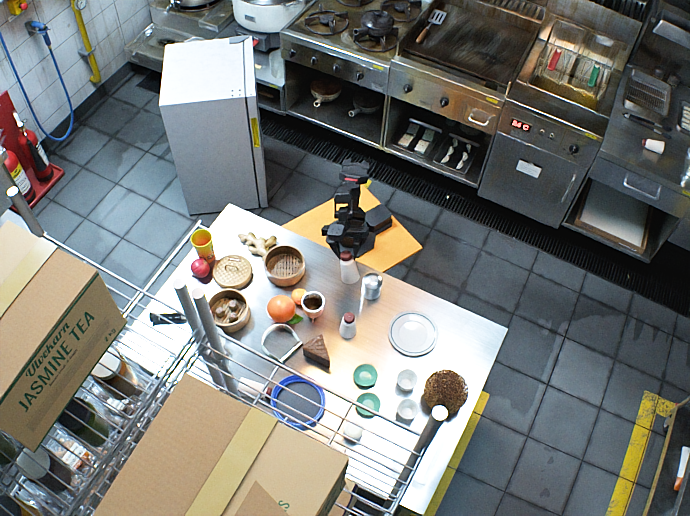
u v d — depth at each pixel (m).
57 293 0.996
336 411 1.957
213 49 2.915
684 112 2.829
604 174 2.762
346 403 1.974
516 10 3.208
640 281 3.205
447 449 1.888
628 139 2.714
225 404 0.918
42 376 0.976
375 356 2.072
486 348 2.094
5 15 2.863
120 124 3.807
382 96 3.691
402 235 2.556
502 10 3.071
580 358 2.938
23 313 0.971
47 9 3.134
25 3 2.834
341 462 0.871
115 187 3.504
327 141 3.737
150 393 1.111
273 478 0.857
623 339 2.999
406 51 2.986
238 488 0.846
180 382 0.935
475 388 2.009
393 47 3.046
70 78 3.593
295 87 3.560
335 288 2.221
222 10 3.839
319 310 2.063
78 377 1.093
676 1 2.715
